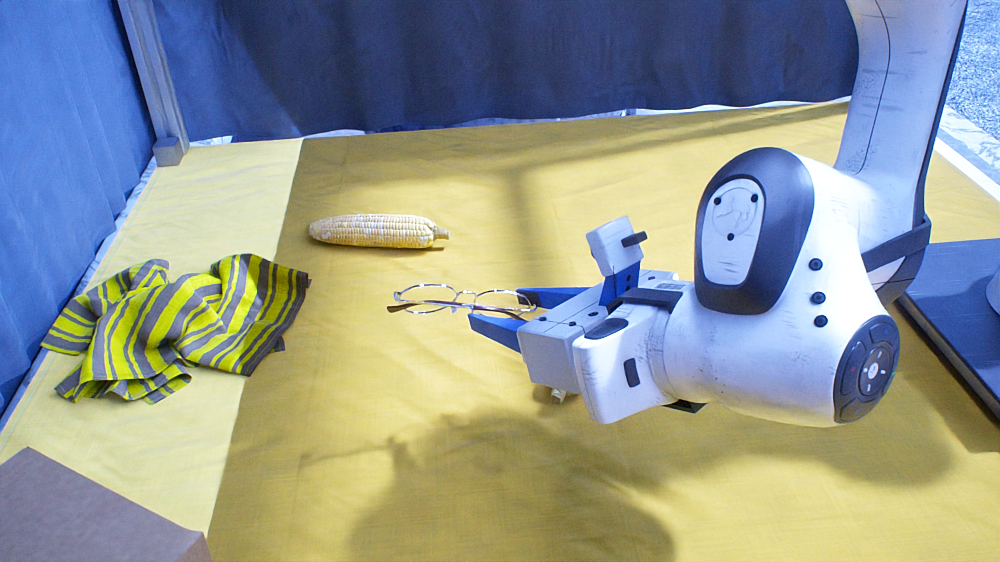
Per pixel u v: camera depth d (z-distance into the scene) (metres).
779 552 0.711
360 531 0.746
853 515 0.741
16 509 0.459
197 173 1.372
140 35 1.323
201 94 1.442
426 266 1.109
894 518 0.736
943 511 0.741
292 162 1.394
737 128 1.441
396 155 1.401
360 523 0.754
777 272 0.513
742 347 0.529
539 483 0.785
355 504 0.773
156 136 1.449
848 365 0.488
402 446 0.833
